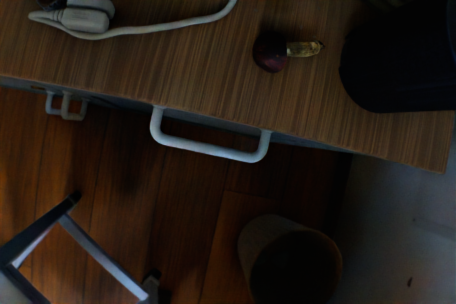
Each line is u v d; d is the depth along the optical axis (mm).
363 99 290
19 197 995
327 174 1174
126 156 1053
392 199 848
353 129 313
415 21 191
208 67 286
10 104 969
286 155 1143
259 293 962
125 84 275
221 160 1106
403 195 805
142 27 263
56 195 1019
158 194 1079
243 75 291
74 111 1013
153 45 276
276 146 1135
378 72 244
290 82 299
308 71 301
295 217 1165
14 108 972
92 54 268
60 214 813
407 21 200
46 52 260
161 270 1097
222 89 289
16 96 971
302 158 1154
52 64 262
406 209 781
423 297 635
